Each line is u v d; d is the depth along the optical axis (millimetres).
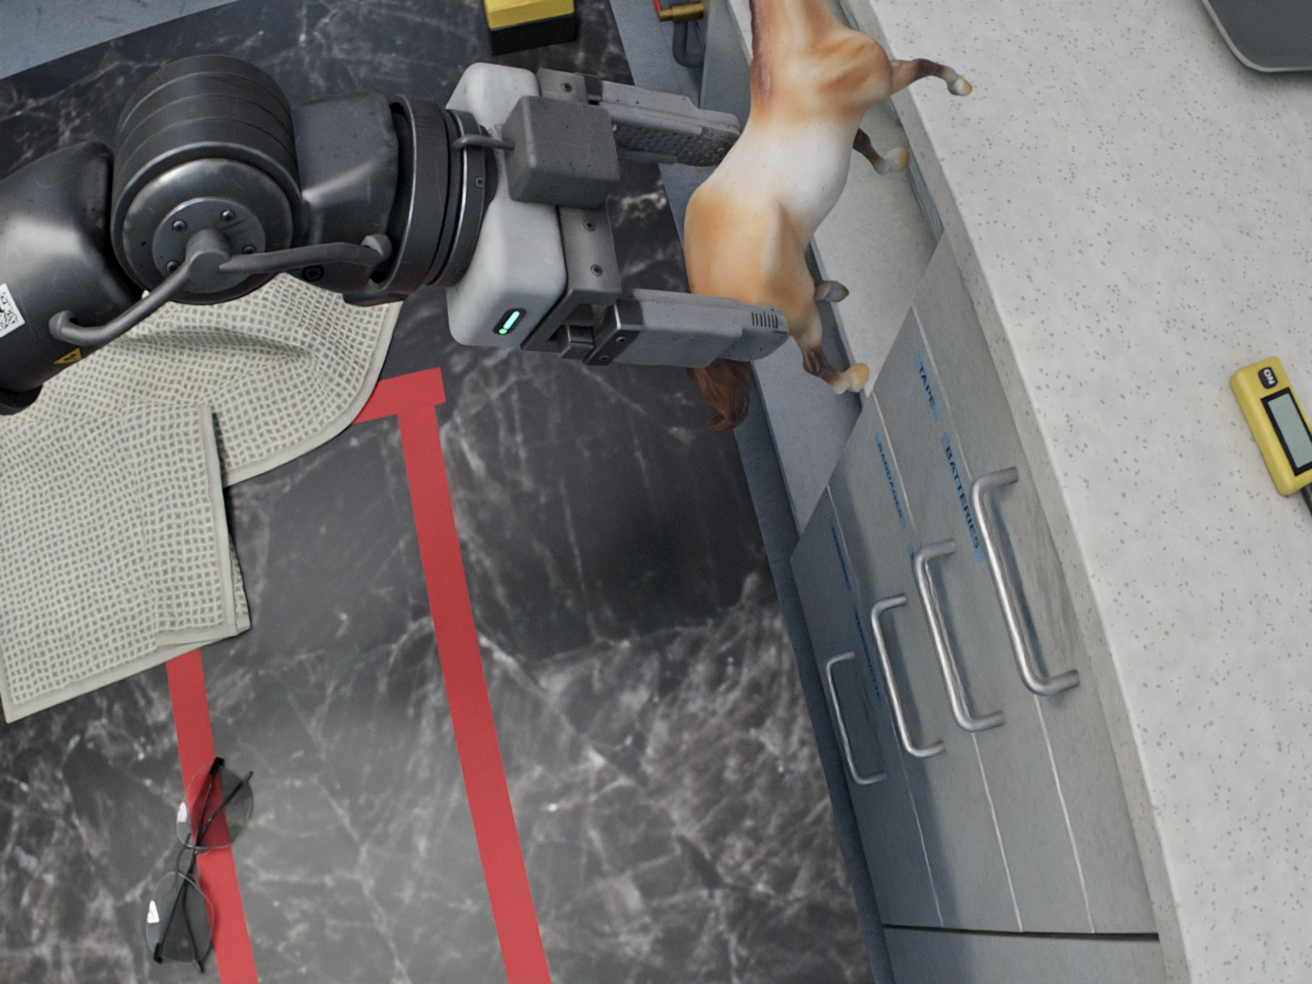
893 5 675
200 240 334
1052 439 576
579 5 876
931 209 1074
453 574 717
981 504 670
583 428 752
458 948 639
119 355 761
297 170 356
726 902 653
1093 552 556
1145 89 662
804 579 1335
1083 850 661
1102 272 612
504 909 648
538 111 381
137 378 755
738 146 454
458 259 389
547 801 671
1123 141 646
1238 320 606
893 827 1127
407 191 371
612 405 758
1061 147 641
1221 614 546
